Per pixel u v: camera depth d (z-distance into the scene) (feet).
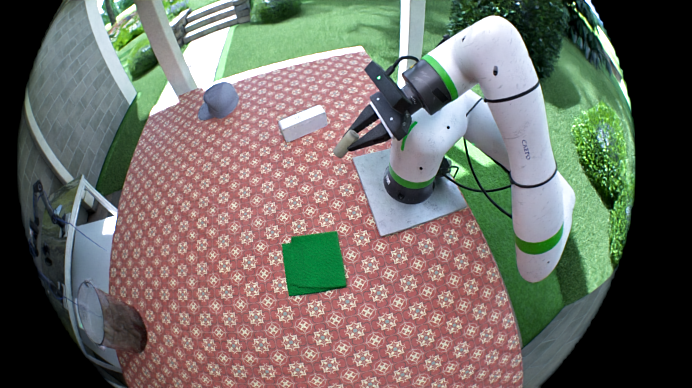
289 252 2.015
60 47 3.673
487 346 1.218
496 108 0.948
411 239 1.975
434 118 1.626
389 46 9.924
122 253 2.089
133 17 30.804
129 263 2.009
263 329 1.617
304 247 2.008
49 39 2.233
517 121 0.872
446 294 1.619
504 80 0.826
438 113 1.650
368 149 2.646
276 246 2.083
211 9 15.728
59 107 4.581
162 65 3.797
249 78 3.928
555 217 0.880
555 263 0.954
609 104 6.468
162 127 3.479
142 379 1.047
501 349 1.144
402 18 4.616
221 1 16.559
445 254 1.836
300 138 2.866
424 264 1.818
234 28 14.315
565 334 1.351
